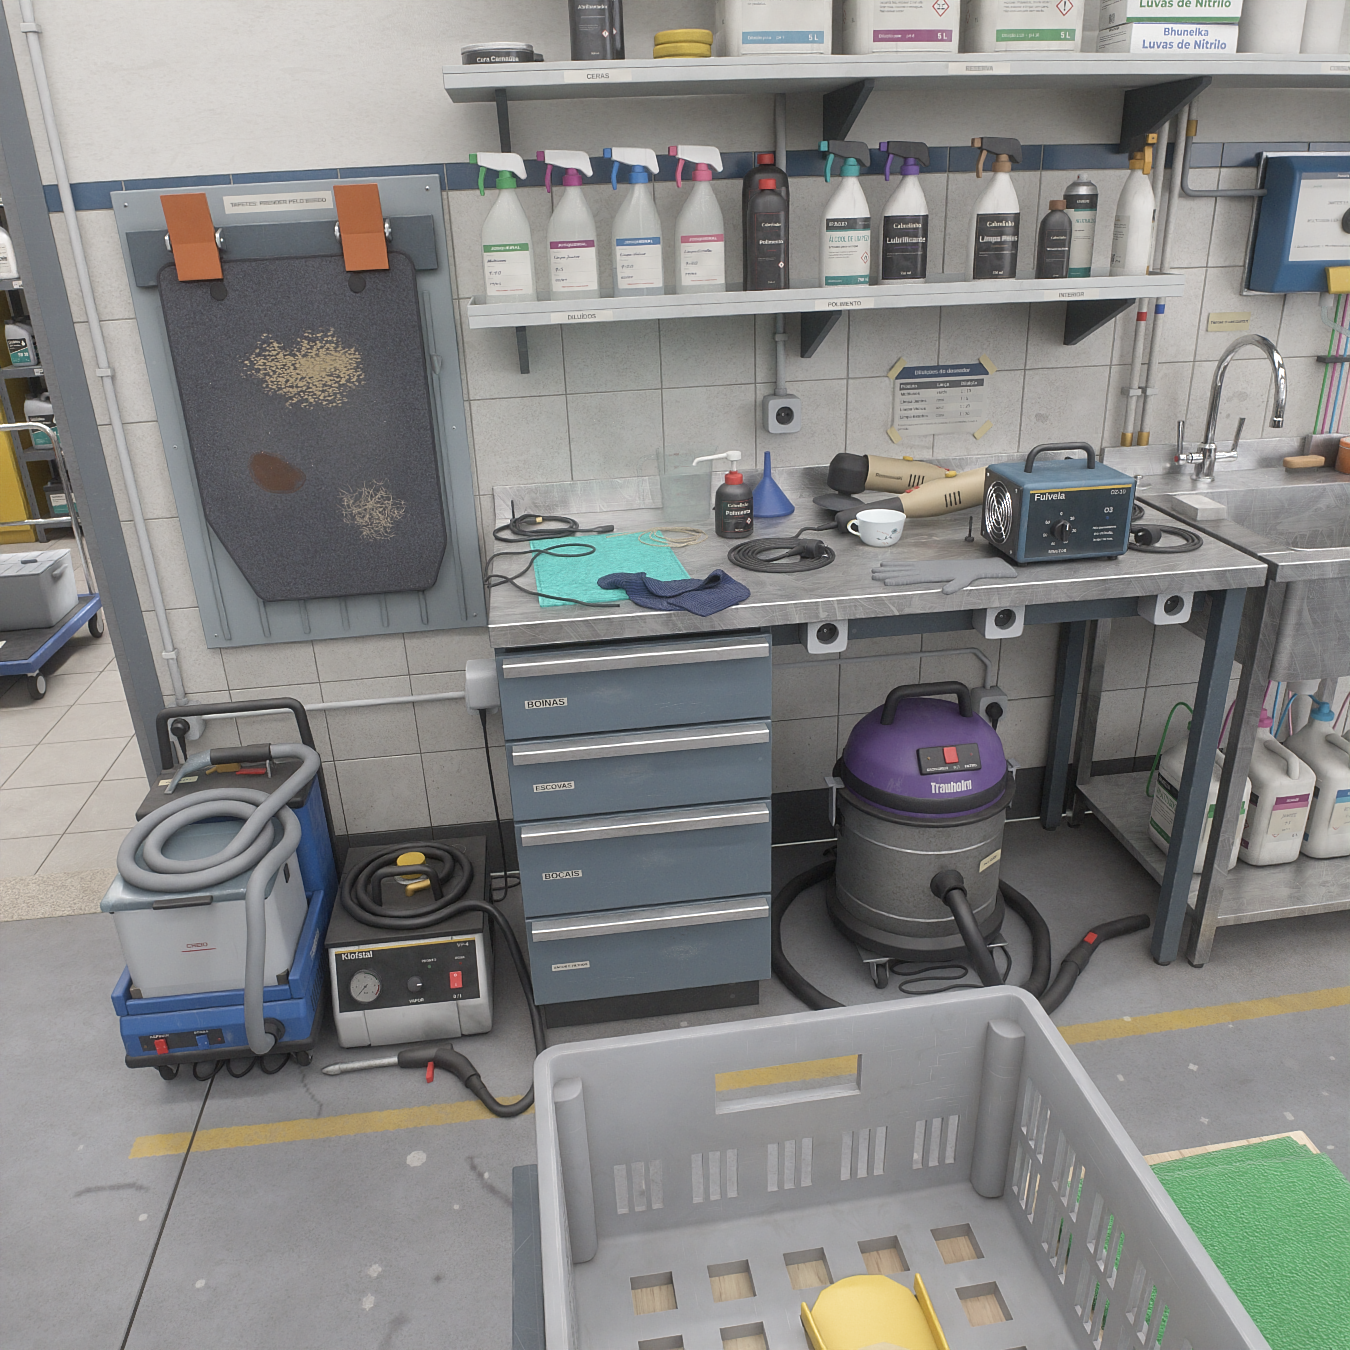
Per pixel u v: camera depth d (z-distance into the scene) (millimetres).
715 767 1911
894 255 2077
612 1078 628
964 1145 695
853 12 1843
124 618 2311
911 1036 649
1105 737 2764
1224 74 1867
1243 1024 2103
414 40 1958
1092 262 2278
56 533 5849
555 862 1948
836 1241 675
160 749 2242
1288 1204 681
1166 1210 504
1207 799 2271
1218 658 1982
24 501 5610
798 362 2285
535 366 2220
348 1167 1870
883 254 2085
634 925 1988
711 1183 1815
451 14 1949
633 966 2063
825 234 1977
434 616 2383
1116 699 2722
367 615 2362
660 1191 1804
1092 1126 565
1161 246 2282
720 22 1840
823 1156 679
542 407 2255
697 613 1738
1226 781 2089
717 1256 669
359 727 2489
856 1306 627
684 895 2012
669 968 2075
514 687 1802
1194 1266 477
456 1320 1599
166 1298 1642
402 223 2042
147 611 2320
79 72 1907
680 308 1940
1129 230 2017
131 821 2985
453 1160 1878
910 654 2574
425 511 2255
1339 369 2444
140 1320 1608
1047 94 2132
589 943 2028
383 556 2281
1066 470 1918
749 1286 662
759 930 2066
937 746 2062
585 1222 651
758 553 2030
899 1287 637
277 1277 1673
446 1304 1624
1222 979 2226
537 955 2024
